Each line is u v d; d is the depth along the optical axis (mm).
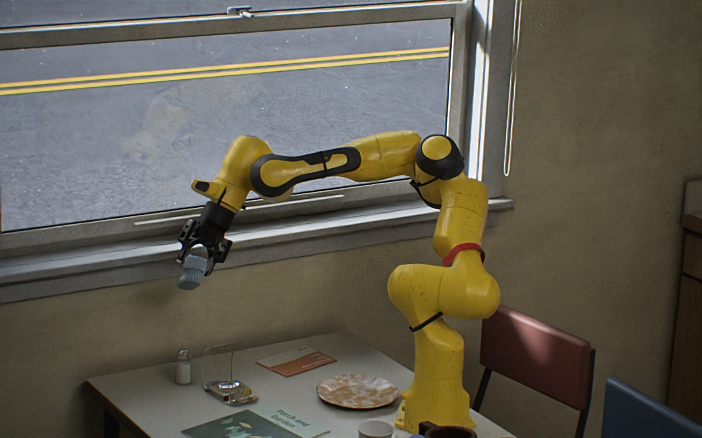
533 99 4461
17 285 3755
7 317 3779
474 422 3726
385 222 4232
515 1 4334
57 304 3840
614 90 4615
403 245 4355
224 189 3779
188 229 3751
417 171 3759
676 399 5029
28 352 3833
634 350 4952
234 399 3818
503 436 3684
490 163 4419
